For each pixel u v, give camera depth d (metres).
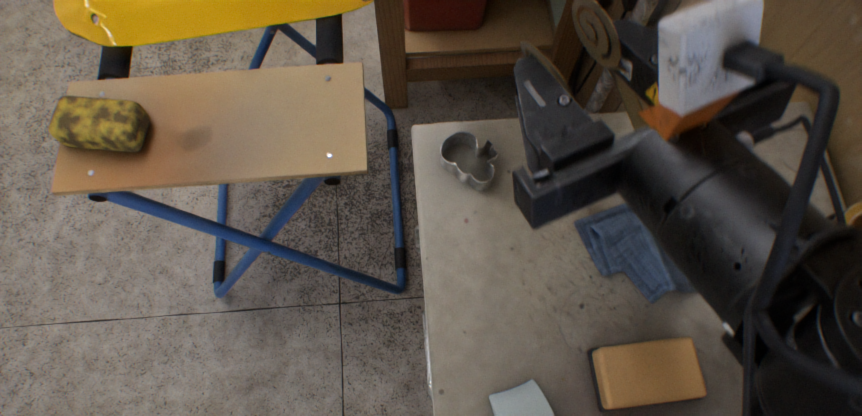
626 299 0.613
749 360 0.214
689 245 0.235
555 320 0.605
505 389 0.580
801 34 0.730
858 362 0.174
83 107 0.771
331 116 0.827
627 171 0.262
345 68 0.855
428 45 1.561
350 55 1.797
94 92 0.838
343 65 0.857
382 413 1.433
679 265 0.248
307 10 0.879
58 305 1.517
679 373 0.555
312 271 1.557
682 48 0.202
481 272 0.622
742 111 0.272
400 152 1.682
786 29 0.758
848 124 0.664
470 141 0.665
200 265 1.559
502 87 1.762
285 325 1.506
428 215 0.644
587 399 0.578
